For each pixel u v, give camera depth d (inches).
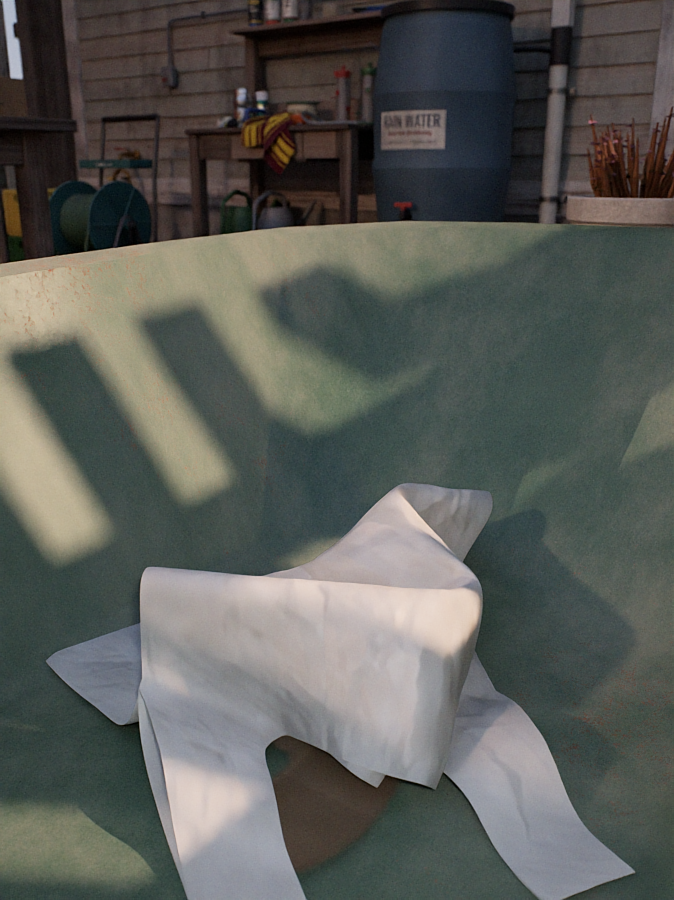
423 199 131.30
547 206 141.55
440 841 15.95
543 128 143.23
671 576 23.59
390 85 129.22
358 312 32.01
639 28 130.45
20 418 22.90
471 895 14.76
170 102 188.97
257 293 30.63
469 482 28.18
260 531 28.22
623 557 24.63
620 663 21.70
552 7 133.18
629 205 42.61
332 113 162.57
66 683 20.87
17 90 102.00
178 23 181.61
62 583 22.73
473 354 30.45
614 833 16.06
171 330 27.68
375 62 157.75
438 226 33.72
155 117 162.12
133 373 26.13
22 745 18.62
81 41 199.99
